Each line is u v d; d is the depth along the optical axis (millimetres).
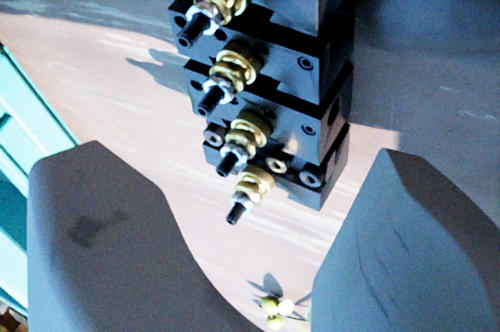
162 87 330
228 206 406
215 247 480
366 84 245
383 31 218
